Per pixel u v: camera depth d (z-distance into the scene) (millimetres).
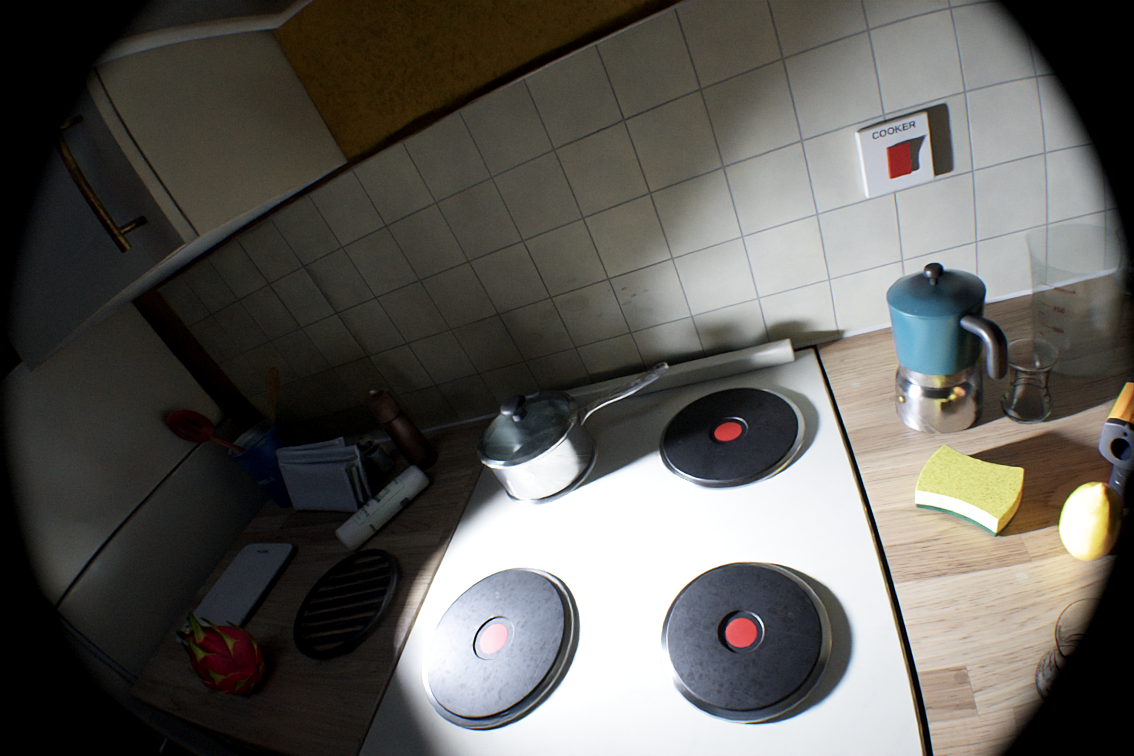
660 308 767
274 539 944
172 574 902
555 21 571
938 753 308
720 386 759
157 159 457
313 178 658
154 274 608
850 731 349
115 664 758
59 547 721
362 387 1002
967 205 587
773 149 603
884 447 549
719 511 577
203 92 516
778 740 367
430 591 663
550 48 590
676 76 576
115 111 419
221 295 929
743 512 562
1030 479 437
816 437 603
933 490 453
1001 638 348
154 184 453
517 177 688
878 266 661
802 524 517
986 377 558
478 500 780
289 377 1029
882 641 392
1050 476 428
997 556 400
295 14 609
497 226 738
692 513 591
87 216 491
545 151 660
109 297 551
